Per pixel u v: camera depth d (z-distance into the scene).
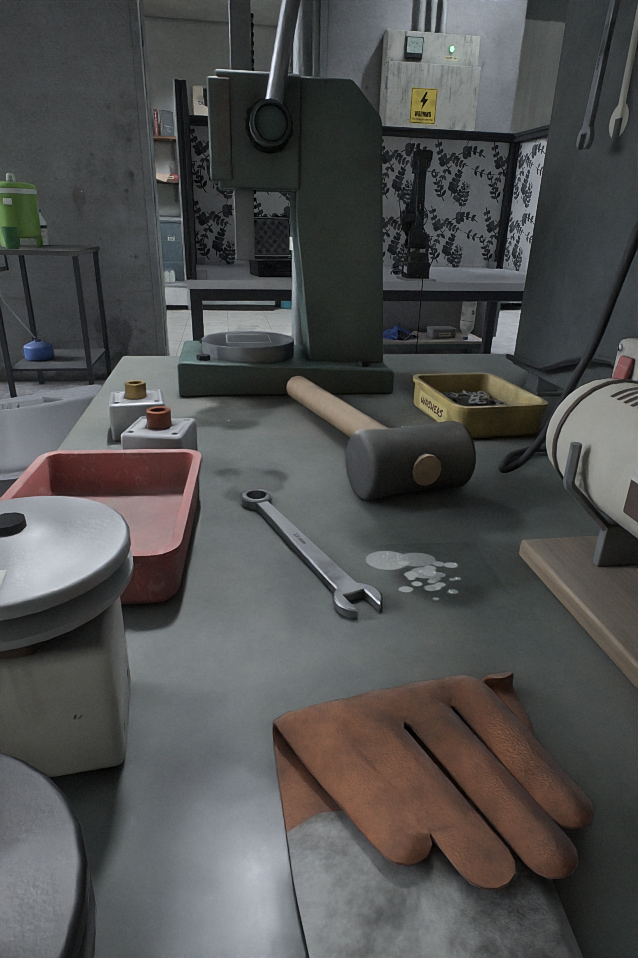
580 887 0.195
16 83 3.121
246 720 0.256
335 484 0.485
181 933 0.179
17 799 0.119
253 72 0.614
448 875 0.188
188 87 6.150
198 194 3.009
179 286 6.507
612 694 0.275
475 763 0.219
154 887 0.191
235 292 2.425
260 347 0.706
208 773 0.229
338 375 0.722
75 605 0.196
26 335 3.618
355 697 0.251
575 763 0.240
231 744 0.244
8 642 0.182
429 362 0.913
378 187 0.678
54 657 0.206
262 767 0.234
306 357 0.761
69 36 3.077
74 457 0.440
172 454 0.447
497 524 0.428
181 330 5.467
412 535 0.410
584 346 0.621
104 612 0.228
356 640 0.306
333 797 0.209
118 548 0.209
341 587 0.338
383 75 3.303
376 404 0.698
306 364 0.724
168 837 0.207
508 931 0.172
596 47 0.583
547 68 6.781
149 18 5.876
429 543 0.400
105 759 0.227
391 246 3.283
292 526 0.404
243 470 0.507
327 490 0.474
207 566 0.367
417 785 0.211
